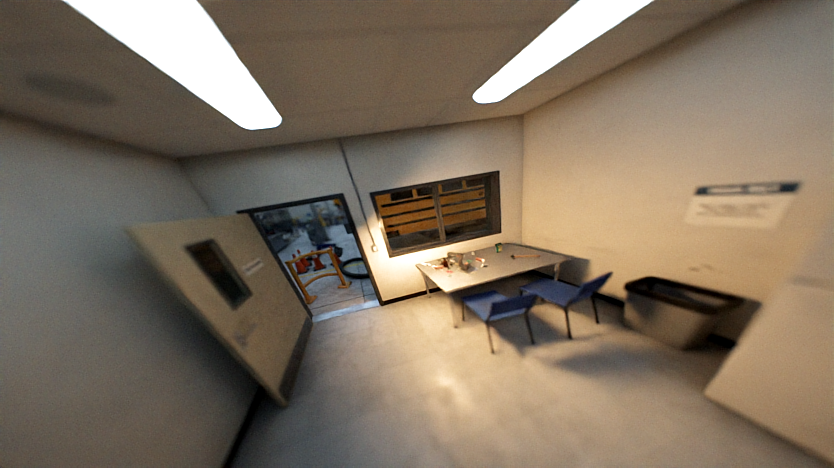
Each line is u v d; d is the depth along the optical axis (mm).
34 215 785
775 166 998
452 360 1614
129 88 792
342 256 5414
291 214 19989
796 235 1008
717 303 1289
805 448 849
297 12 609
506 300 1373
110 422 784
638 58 1278
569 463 947
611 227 1723
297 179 1861
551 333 1705
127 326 940
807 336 760
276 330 1659
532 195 2333
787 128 943
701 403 1079
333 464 1097
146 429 877
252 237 1792
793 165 958
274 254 2198
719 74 1050
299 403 1480
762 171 1033
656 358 1351
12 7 476
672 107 1222
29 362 661
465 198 4724
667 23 989
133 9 482
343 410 1374
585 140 1683
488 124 2059
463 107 1618
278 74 859
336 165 1889
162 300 1131
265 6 575
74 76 694
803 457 847
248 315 1397
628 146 1457
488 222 2694
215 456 1108
